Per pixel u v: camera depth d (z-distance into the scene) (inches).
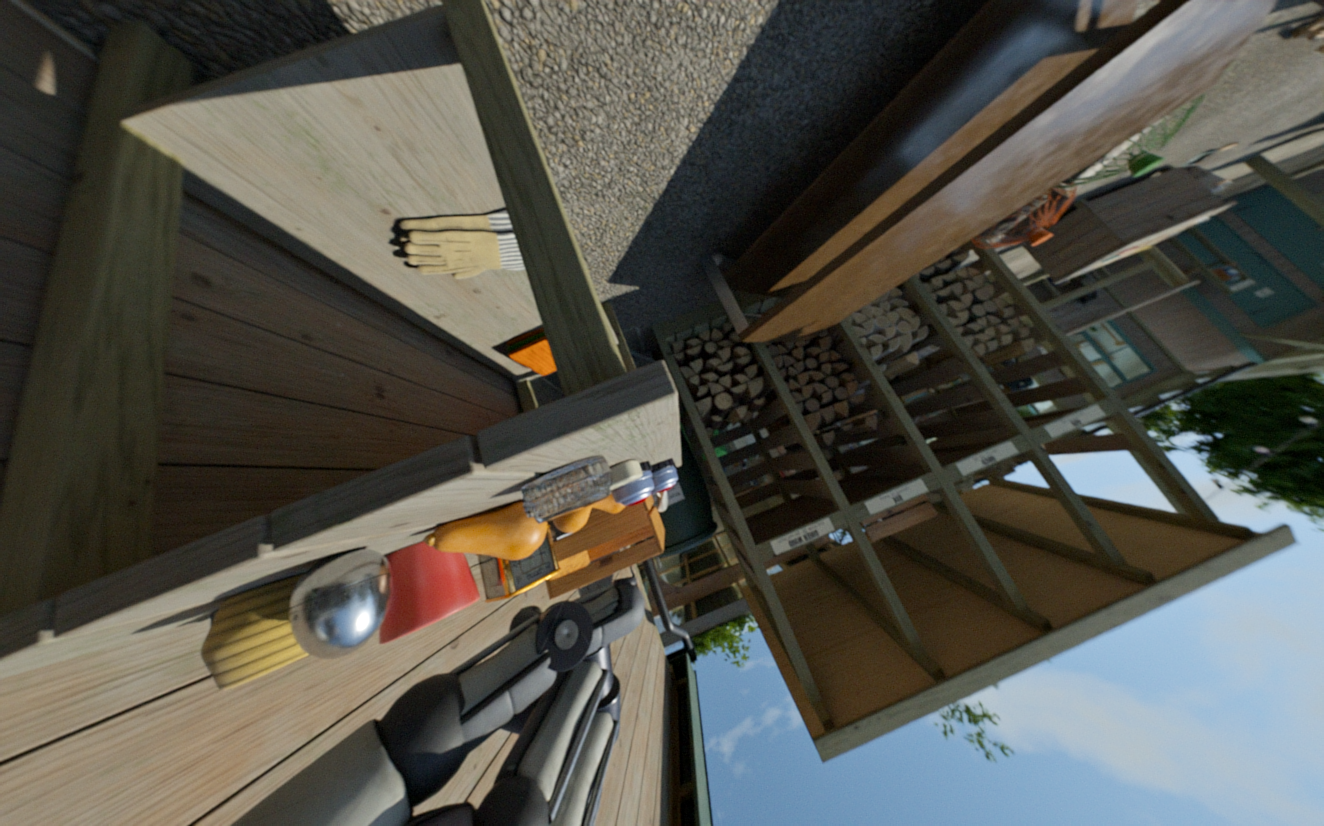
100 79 15.58
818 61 31.82
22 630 7.45
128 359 12.04
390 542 12.60
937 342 68.88
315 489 19.31
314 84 15.67
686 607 170.30
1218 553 47.98
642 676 61.02
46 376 10.86
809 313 48.95
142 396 12.03
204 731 12.35
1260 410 542.73
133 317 12.57
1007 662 46.04
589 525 31.75
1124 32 21.97
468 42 14.31
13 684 9.47
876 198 46.40
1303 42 61.42
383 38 15.15
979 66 31.83
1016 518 73.85
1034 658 46.14
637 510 32.08
